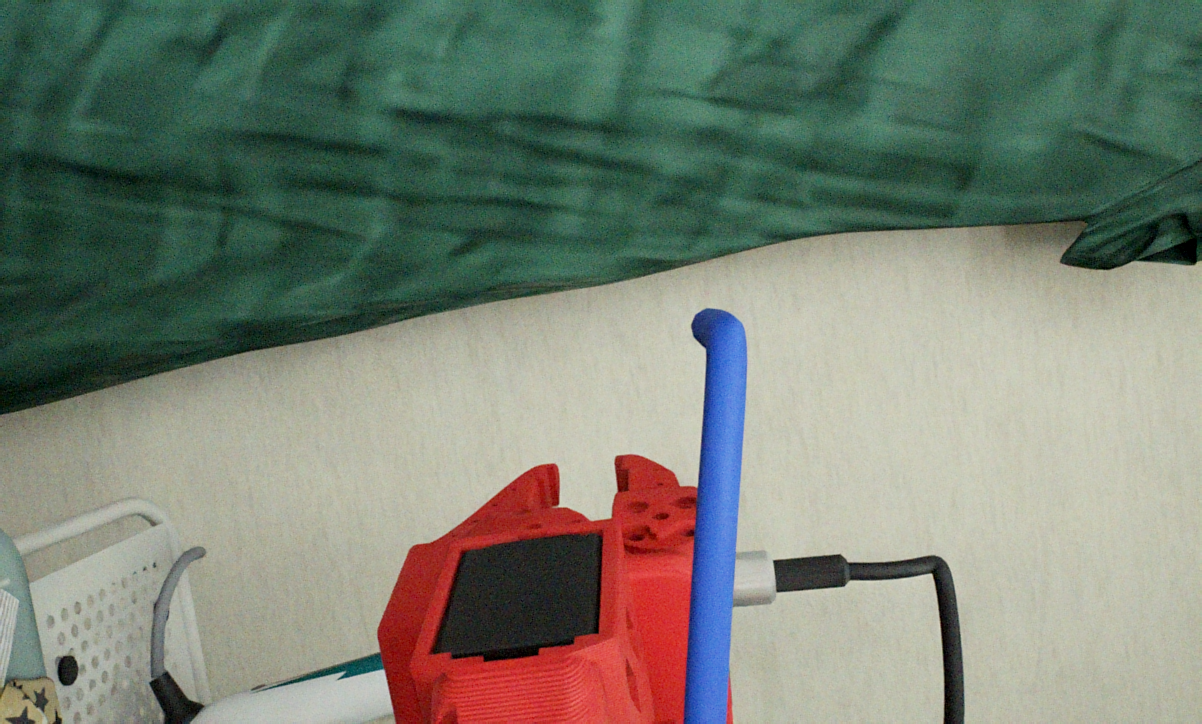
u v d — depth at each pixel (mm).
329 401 744
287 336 666
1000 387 709
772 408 721
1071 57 604
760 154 615
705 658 99
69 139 649
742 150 614
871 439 718
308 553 754
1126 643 717
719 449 100
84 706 496
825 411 719
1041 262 700
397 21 621
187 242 678
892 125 604
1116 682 720
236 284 649
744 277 715
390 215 660
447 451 741
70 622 495
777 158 615
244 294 642
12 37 650
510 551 177
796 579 213
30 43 650
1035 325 704
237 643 764
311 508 751
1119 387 703
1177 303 696
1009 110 602
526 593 163
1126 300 698
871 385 715
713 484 100
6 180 669
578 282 639
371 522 749
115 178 661
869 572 212
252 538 756
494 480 740
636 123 616
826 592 729
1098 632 718
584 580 164
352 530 750
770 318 716
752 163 618
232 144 641
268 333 665
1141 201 619
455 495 743
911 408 714
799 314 715
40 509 766
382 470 745
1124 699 720
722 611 99
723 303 718
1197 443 702
